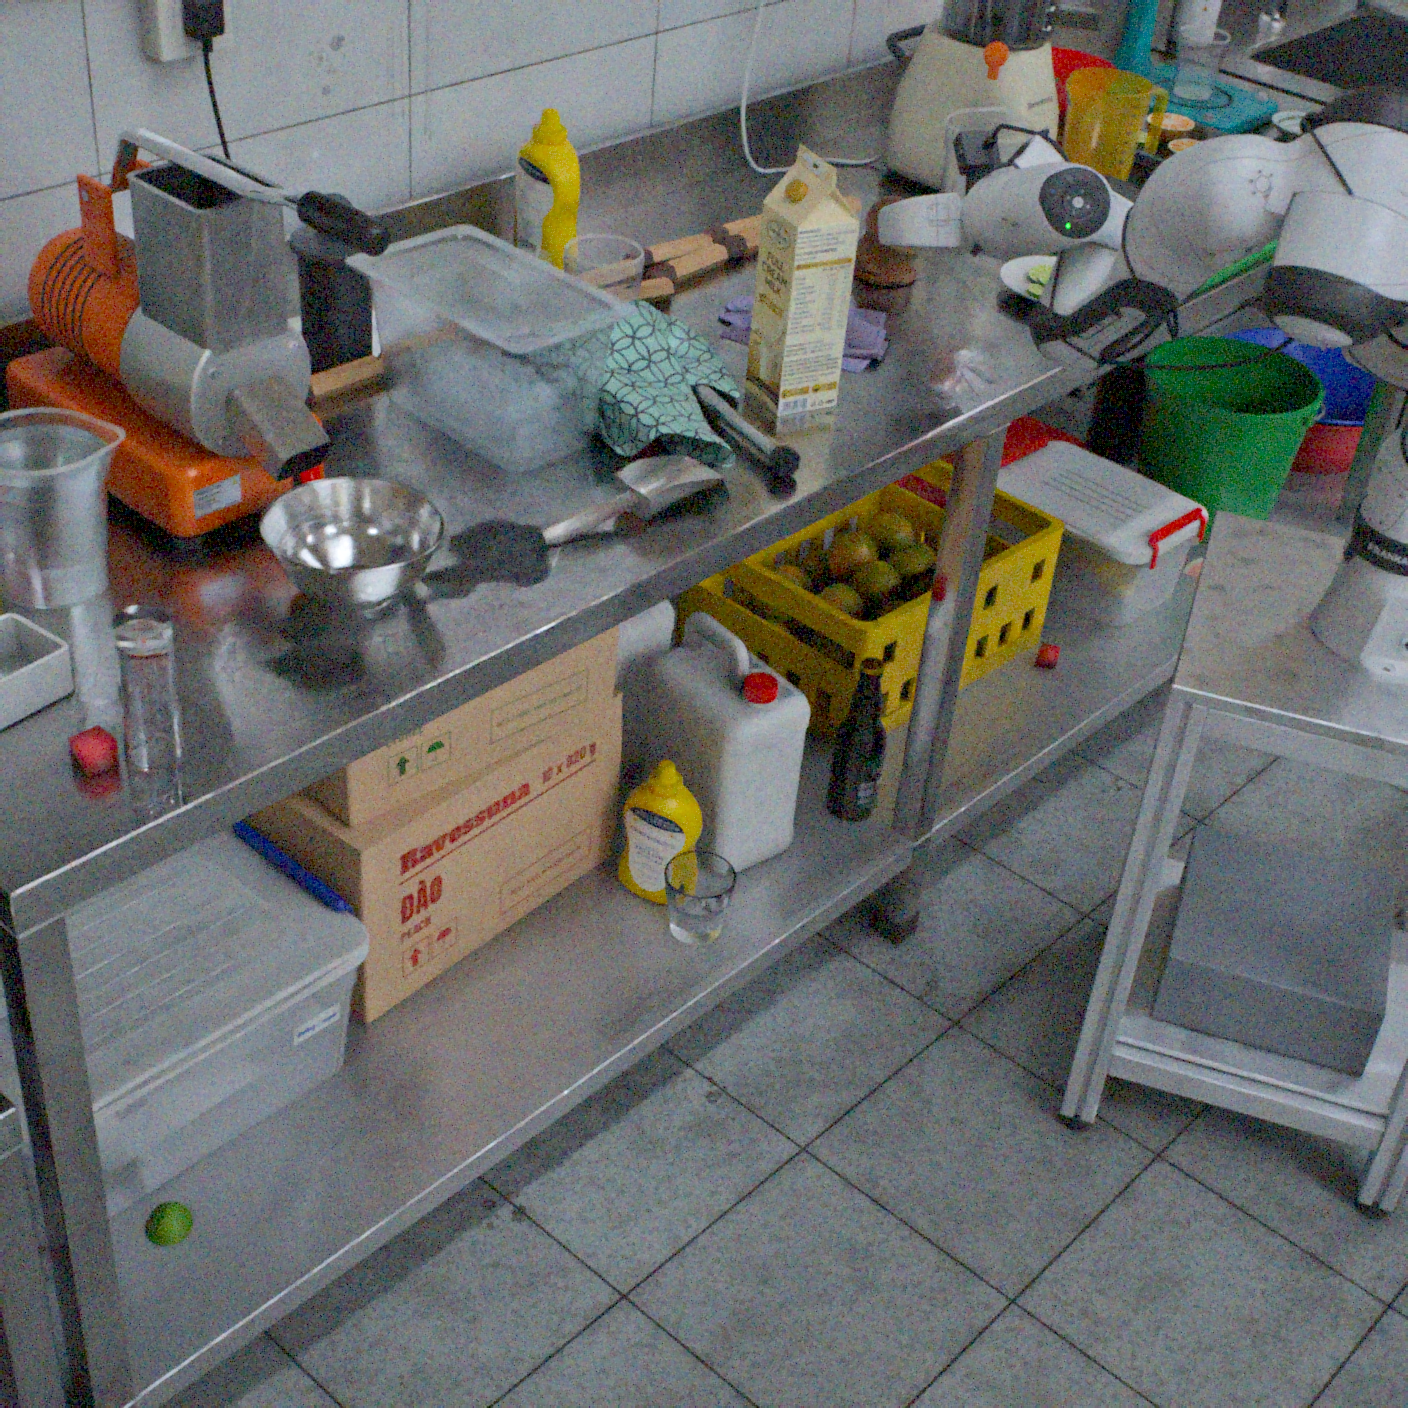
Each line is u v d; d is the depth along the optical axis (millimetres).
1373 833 2906
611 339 2032
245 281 1691
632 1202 2245
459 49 2244
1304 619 2136
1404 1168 2252
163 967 1986
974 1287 2186
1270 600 2162
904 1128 2367
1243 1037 2307
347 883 2096
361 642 1697
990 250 2077
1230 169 1679
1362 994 2249
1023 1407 2066
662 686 2405
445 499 1902
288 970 1993
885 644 2607
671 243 2388
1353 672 2058
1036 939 2660
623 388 1982
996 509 2905
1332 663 2069
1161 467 3175
